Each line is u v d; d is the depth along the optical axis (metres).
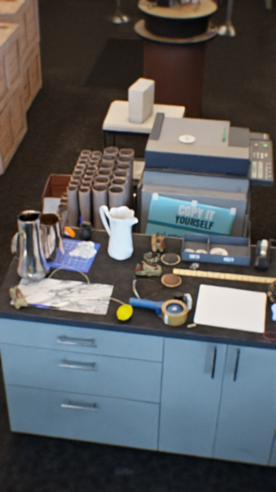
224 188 3.604
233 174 3.571
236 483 3.257
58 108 6.580
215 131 3.796
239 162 3.531
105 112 6.523
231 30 8.324
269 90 6.998
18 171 5.601
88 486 3.232
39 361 3.042
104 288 2.985
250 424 3.074
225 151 3.577
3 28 5.565
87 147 5.951
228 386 2.955
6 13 5.782
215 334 2.763
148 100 4.704
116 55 7.707
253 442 3.142
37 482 3.246
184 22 5.679
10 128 5.694
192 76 6.005
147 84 4.668
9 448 3.400
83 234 3.246
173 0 5.846
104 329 2.824
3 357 3.062
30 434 3.471
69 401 3.168
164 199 3.614
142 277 3.052
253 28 8.535
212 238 3.245
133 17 8.813
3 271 4.538
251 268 3.117
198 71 6.026
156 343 2.870
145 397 3.075
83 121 6.361
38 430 3.327
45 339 2.955
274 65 7.551
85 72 7.312
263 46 8.026
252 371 2.881
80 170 3.689
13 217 5.056
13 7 5.899
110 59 7.606
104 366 2.998
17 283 3.006
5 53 5.314
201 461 3.354
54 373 3.073
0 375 3.791
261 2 9.411
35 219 2.944
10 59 5.509
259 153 3.785
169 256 3.142
